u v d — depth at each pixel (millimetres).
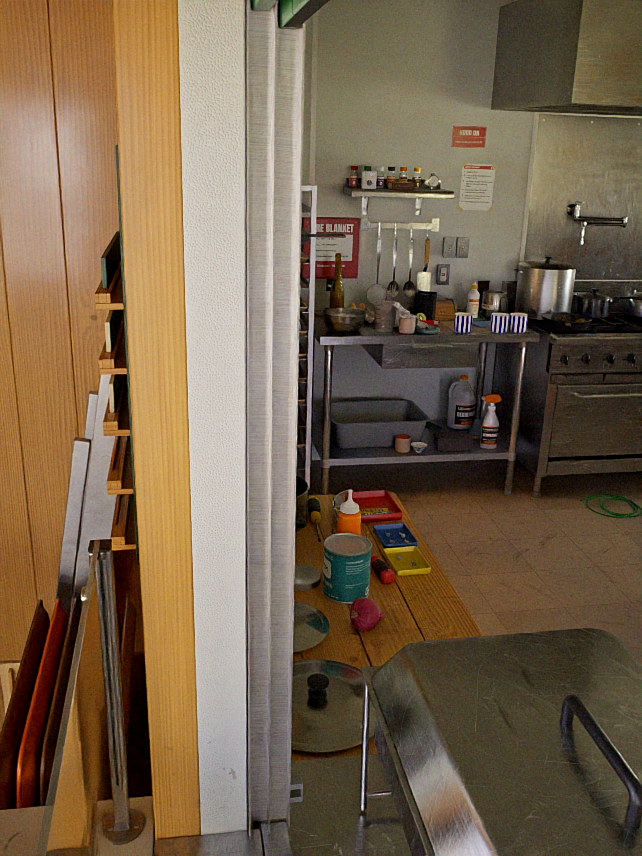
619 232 4688
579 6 3356
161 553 927
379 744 1038
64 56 1698
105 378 1503
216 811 1064
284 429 914
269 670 994
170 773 1032
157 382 861
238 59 769
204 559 939
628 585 3541
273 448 919
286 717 1046
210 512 920
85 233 1823
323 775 1183
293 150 816
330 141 4260
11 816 1093
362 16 4082
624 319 4753
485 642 1014
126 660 1390
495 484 4562
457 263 4592
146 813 1106
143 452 884
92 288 1865
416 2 4102
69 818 1093
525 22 3875
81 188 1790
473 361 4086
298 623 1620
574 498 4407
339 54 4125
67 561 1650
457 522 4092
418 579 1843
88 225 1818
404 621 1680
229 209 814
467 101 4306
